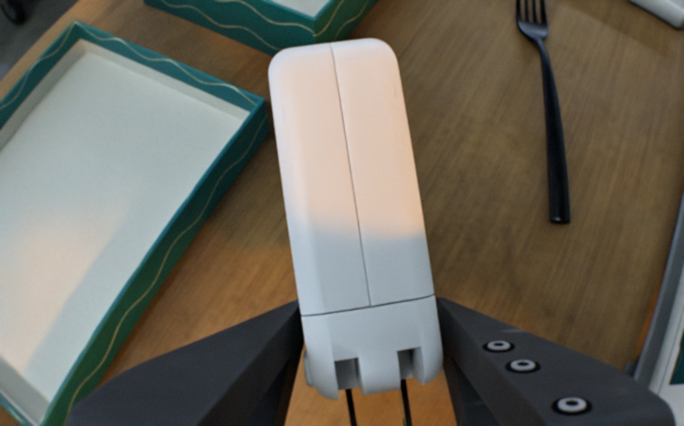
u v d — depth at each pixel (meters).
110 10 0.345
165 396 0.080
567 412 0.072
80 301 0.248
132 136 0.294
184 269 0.262
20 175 0.279
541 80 0.329
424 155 0.298
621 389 0.077
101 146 0.290
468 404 0.116
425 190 0.288
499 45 0.341
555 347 0.099
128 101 0.305
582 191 0.293
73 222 0.268
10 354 0.232
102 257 0.260
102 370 0.232
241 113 0.296
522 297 0.263
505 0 0.363
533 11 0.354
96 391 0.078
